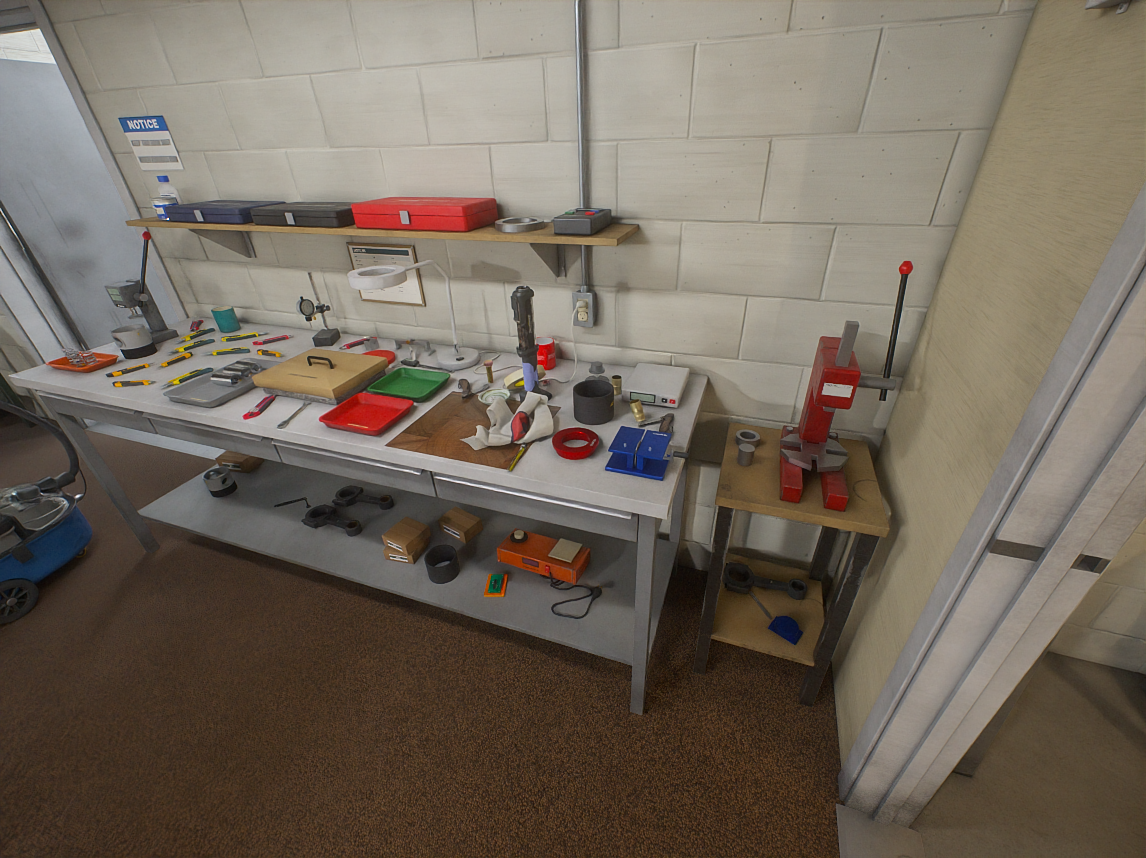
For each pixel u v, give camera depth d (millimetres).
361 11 1408
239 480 2365
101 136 1949
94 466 1986
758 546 1899
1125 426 672
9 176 2731
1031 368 793
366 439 1322
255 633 1856
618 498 1087
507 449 1260
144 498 2588
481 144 1486
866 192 1227
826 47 1118
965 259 1120
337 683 1675
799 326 1441
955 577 904
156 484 2693
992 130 1089
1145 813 1306
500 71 1365
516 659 1733
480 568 1840
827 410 1181
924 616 1006
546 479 1146
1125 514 729
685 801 1353
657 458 1112
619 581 1768
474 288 1743
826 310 1394
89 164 3059
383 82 1487
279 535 2026
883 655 1228
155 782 1432
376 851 1278
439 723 1551
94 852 1295
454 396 1526
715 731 1508
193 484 2348
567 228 1297
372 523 2073
